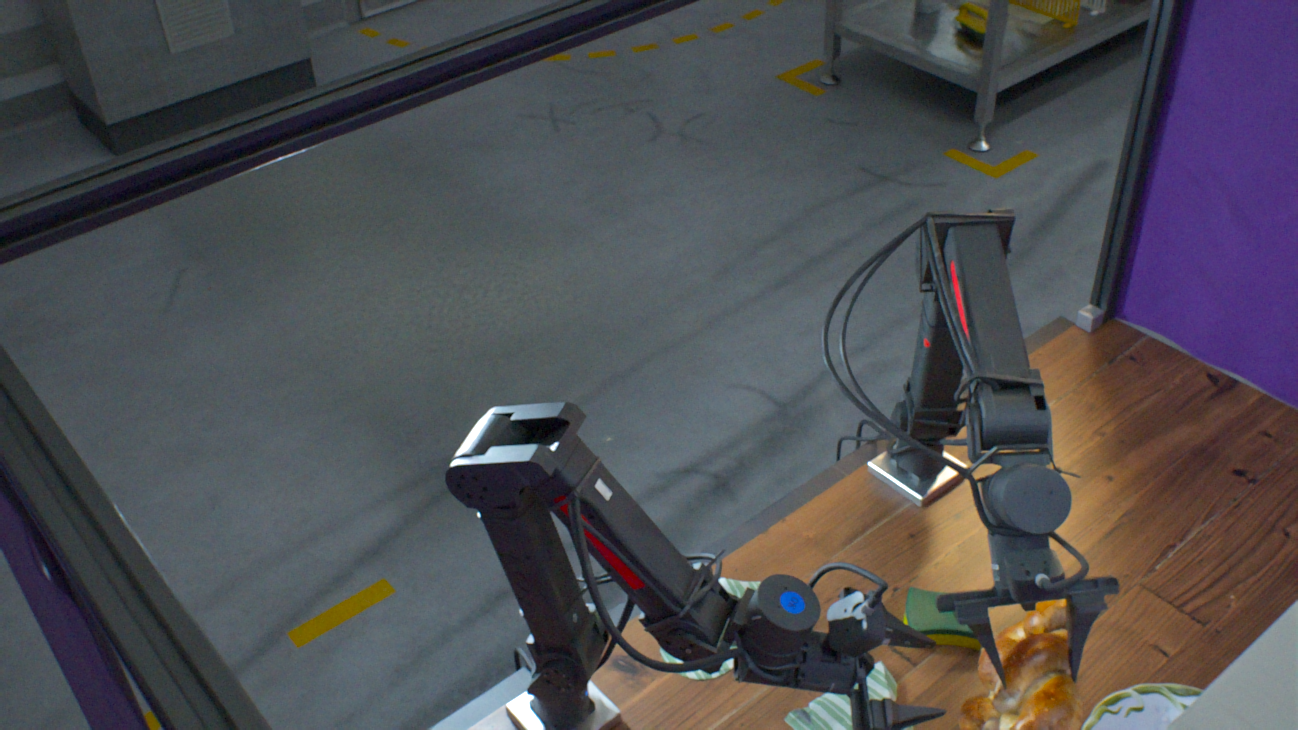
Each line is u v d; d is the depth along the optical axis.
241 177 3.936
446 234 3.618
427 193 3.805
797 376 3.041
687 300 3.308
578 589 1.302
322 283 3.450
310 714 2.332
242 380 3.128
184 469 2.879
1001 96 4.129
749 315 3.244
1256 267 1.733
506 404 3.008
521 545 1.223
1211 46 1.650
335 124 0.920
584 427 2.930
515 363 3.131
